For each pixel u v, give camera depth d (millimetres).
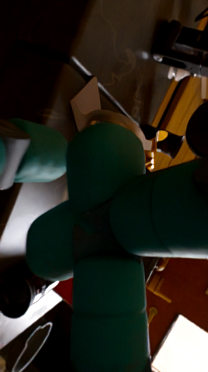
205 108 260
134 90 288
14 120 73
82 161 52
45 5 178
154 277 1881
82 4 166
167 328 2050
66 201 63
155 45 280
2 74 210
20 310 222
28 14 184
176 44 323
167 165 674
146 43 259
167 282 2054
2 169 61
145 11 227
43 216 65
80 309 51
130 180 54
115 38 206
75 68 184
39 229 62
